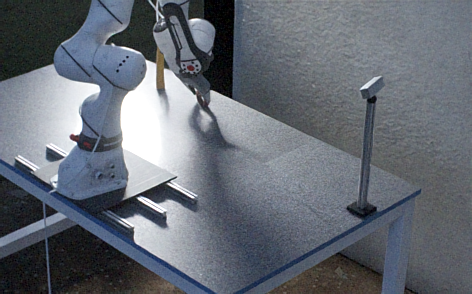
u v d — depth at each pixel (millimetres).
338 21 4033
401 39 3858
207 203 3146
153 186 3166
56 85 3783
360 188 3099
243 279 2831
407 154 4008
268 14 4269
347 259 4401
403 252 3329
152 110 3637
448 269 4045
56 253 4381
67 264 4318
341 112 4169
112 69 2993
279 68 4322
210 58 3607
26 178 3263
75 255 4373
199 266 2876
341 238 3058
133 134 3490
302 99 4290
